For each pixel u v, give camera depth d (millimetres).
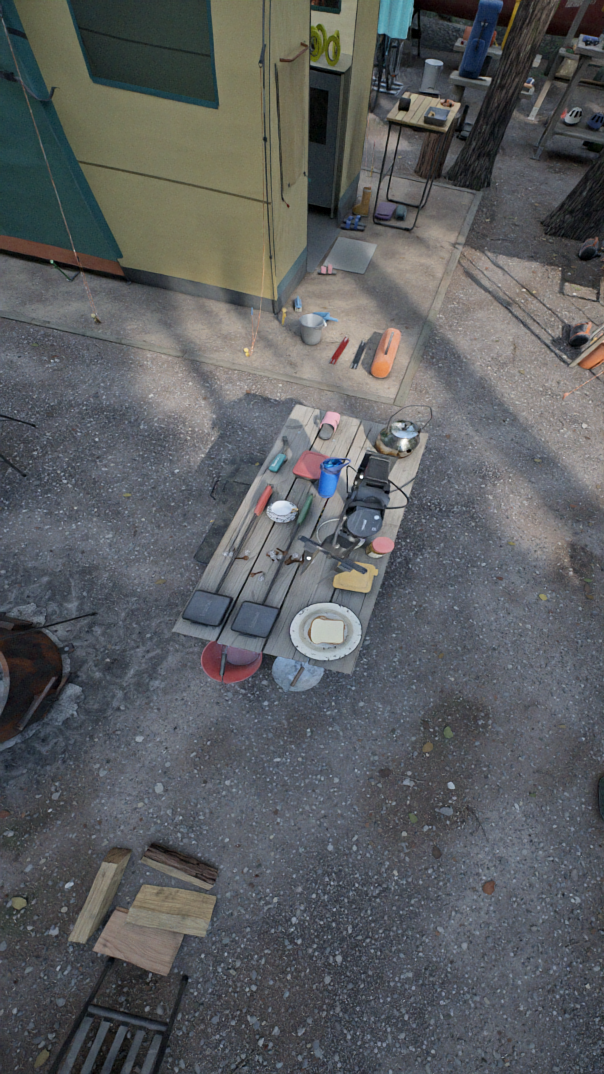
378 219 3086
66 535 1737
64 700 1451
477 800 1432
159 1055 963
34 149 1808
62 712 1433
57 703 1444
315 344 2399
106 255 2300
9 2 1348
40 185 1971
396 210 3112
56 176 1901
